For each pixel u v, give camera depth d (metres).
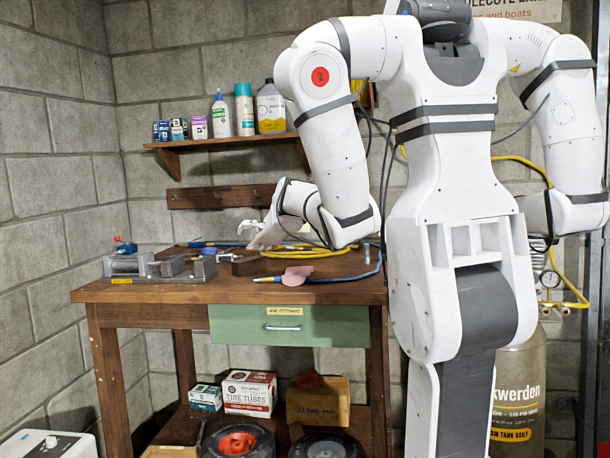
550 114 0.791
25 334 1.430
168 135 1.821
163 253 1.814
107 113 1.872
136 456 1.975
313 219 0.887
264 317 1.251
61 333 1.583
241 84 1.701
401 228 0.757
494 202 0.749
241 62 1.785
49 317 1.530
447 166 0.723
